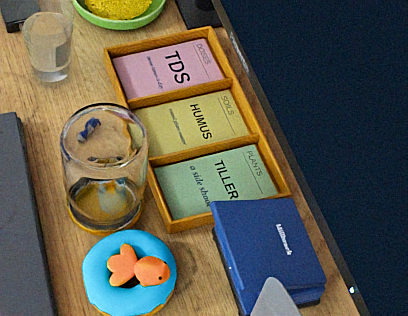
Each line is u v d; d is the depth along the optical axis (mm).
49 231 746
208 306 707
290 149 498
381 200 391
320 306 708
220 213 676
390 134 368
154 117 811
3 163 759
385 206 388
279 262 666
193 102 823
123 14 888
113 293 677
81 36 882
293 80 466
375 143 384
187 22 885
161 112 815
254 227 680
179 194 758
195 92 827
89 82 846
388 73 357
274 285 547
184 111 816
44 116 820
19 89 839
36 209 734
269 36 487
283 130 500
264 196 758
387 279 404
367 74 376
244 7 519
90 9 894
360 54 378
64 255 732
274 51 485
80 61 862
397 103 355
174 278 689
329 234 468
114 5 890
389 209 385
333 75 412
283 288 533
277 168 763
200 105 821
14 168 756
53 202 763
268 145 777
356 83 389
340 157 426
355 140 404
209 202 754
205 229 750
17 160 762
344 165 424
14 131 780
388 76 357
